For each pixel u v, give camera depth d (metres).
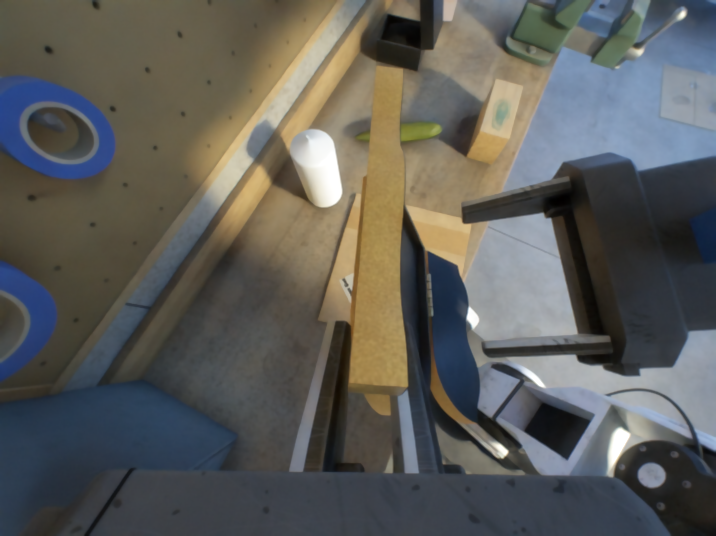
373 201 0.092
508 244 1.420
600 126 1.609
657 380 1.254
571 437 0.455
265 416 0.437
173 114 0.304
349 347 0.103
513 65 0.623
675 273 0.127
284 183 0.544
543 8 0.556
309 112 0.554
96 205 0.274
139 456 0.294
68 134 0.232
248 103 0.394
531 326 1.314
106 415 0.328
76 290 0.292
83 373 0.369
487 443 0.597
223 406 0.441
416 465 0.058
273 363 0.458
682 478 0.299
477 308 1.335
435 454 0.061
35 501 0.205
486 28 0.651
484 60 0.626
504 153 0.563
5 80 0.170
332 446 0.063
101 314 0.330
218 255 0.490
